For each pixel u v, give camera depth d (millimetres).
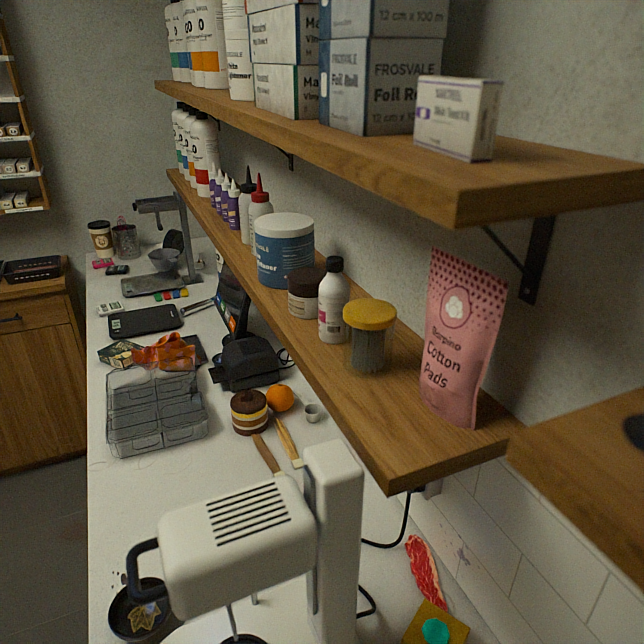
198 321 1609
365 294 917
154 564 841
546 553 595
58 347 1999
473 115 385
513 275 565
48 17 1763
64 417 2149
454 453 551
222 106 872
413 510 911
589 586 540
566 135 465
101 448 1089
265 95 768
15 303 1857
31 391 2036
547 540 589
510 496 638
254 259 1074
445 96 419
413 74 519
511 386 605
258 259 936
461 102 397
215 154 1492
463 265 536
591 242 463
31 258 1973
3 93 1801
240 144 1576
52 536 1942
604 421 359
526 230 534
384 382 670
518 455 347
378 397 641
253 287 945
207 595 489
